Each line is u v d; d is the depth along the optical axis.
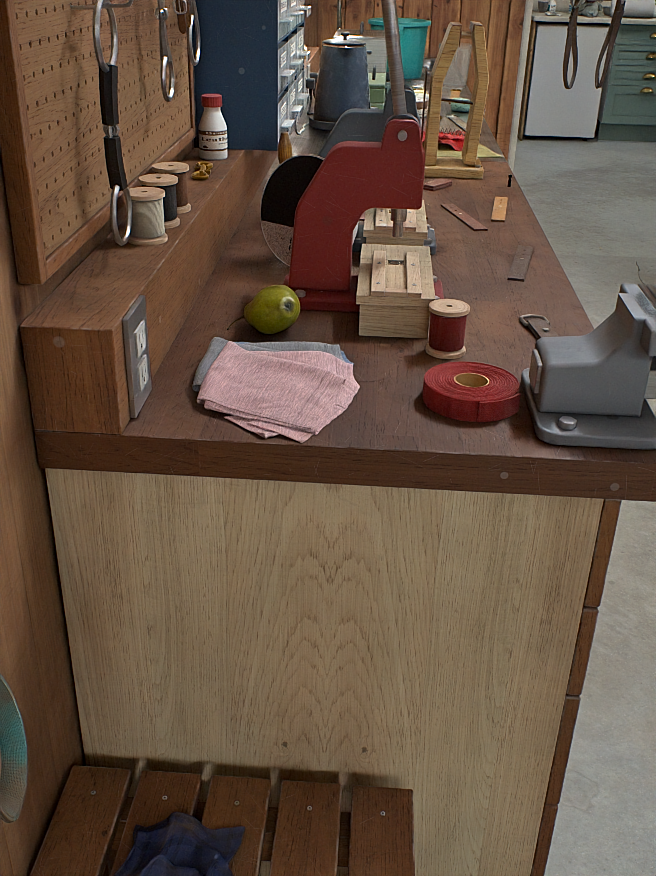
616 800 1.650
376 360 1.120
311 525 0.985
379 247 1.347
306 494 0.967
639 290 0.991
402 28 3.388
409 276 1.210
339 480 0.944
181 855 0.990
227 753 1.154
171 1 1.356
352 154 1.200
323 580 1.018
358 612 1.036
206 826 1.041
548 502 0.952
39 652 1.001
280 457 0.936
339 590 1.023
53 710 1.057
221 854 0.995
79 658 1.096
